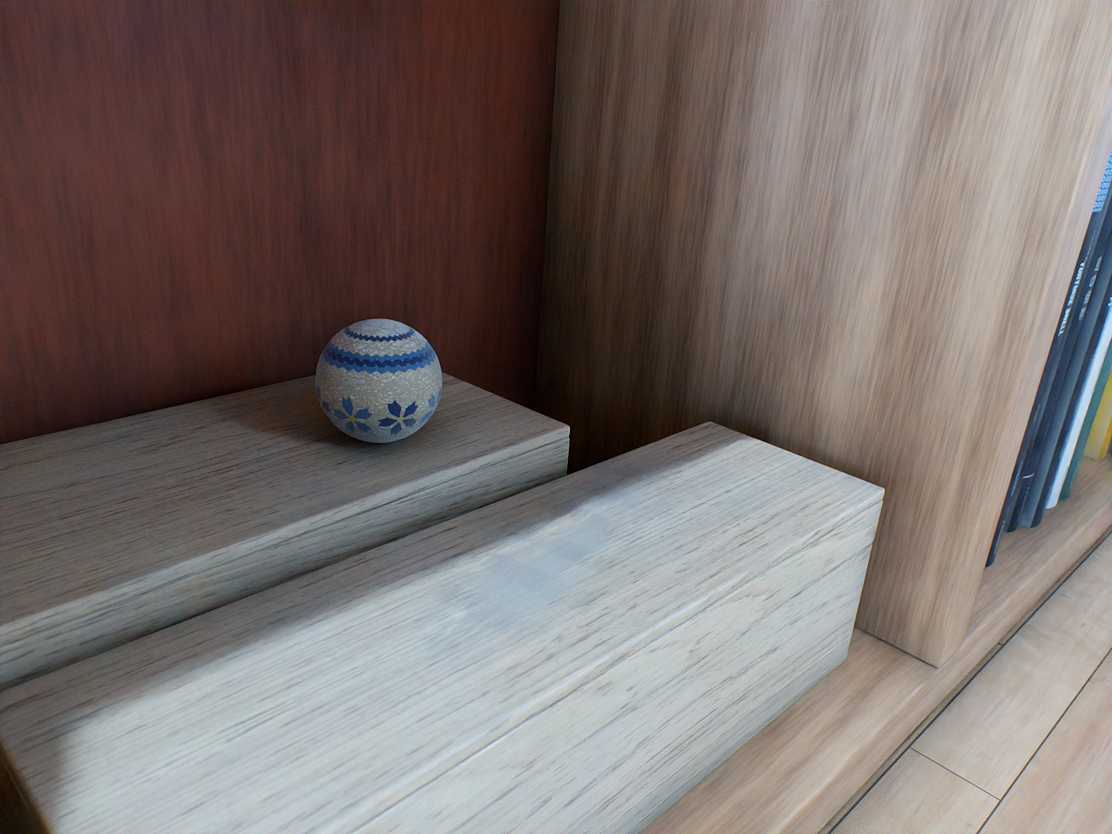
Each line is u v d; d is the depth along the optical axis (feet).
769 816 1.467
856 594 1.794
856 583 1.774
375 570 1.324
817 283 1.865
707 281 2.063
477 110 2.124
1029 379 1.662
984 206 1.601
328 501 1.412
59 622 1.119
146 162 1.632
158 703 1.035
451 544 1.409
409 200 2.066
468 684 1.100
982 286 1.633
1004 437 1.670
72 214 1.573
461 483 1.589
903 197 1.699
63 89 1.505
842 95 1.741
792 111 1.821
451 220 2.172
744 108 1.898
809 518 1.582
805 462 1.812
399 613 1.227
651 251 2.162
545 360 2.525
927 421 1.763
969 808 1.751
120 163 1.601
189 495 1.400
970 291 1.650
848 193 1.775
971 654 2.037
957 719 1.991
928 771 1.834
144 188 1.643
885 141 1.701
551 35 2.215
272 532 1.316
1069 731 1.986
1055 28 1.469
